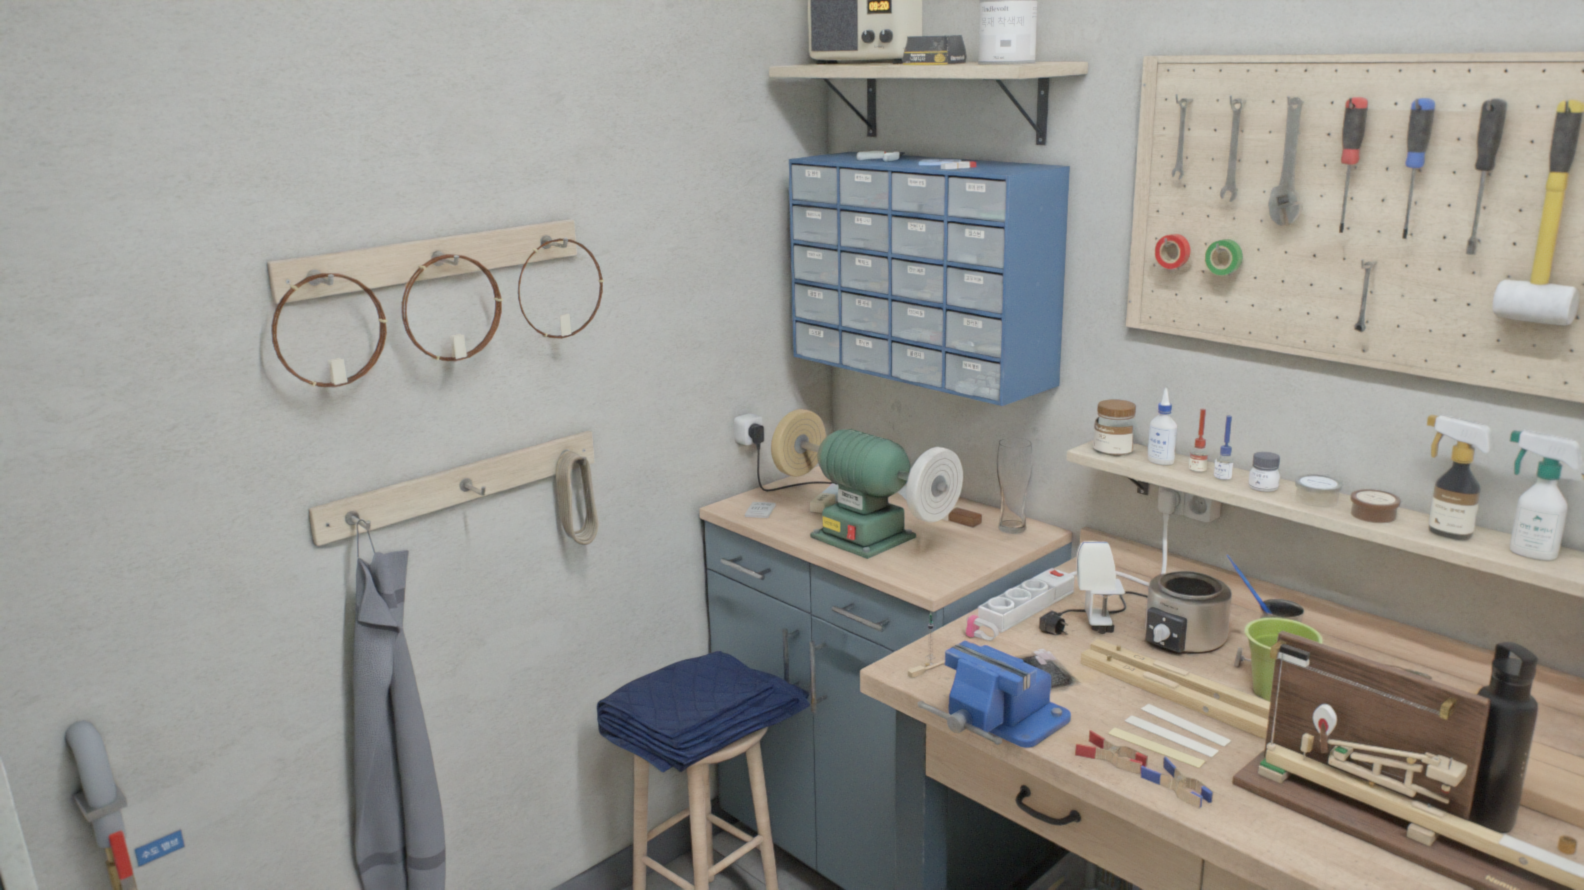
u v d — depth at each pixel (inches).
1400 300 77.28
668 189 99.90
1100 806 70.82
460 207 87.35
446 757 96.99
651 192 98.77
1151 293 90.08
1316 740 68.54
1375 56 74.71
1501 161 71.22
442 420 90.11
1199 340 89.08
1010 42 87.79
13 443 70.95
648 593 108.18
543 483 97.68
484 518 94.53
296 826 89.11
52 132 68.89
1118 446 91.77
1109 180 91.25
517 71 88.11
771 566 104.19
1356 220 78.05
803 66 99.77
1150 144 87.07
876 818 102.16
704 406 107.92
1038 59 93.15
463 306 89.25
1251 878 64.37
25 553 72.66
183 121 73.47
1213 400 89.44
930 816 86.15
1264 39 80.31
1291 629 79.43
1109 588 86.43
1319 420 83.94
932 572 94.78
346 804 91.61
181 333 76.06
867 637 97.30
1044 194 91.88
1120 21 87.45
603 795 109.78
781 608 104.62
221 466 79.59
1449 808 63.87
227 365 78.44
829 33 100.85
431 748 95.81
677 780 116.05
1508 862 61.93
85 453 73.74
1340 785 66.56
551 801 105.65
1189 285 87.68
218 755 83.78
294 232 79.54
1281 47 79.63
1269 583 89.55
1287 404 85.35
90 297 72.07
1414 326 77.05
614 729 98.84
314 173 79.60
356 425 85.49
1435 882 61.57
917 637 93.03
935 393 109.32
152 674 79.45
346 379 81.78
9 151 67.66
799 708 101.17
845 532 99.39
